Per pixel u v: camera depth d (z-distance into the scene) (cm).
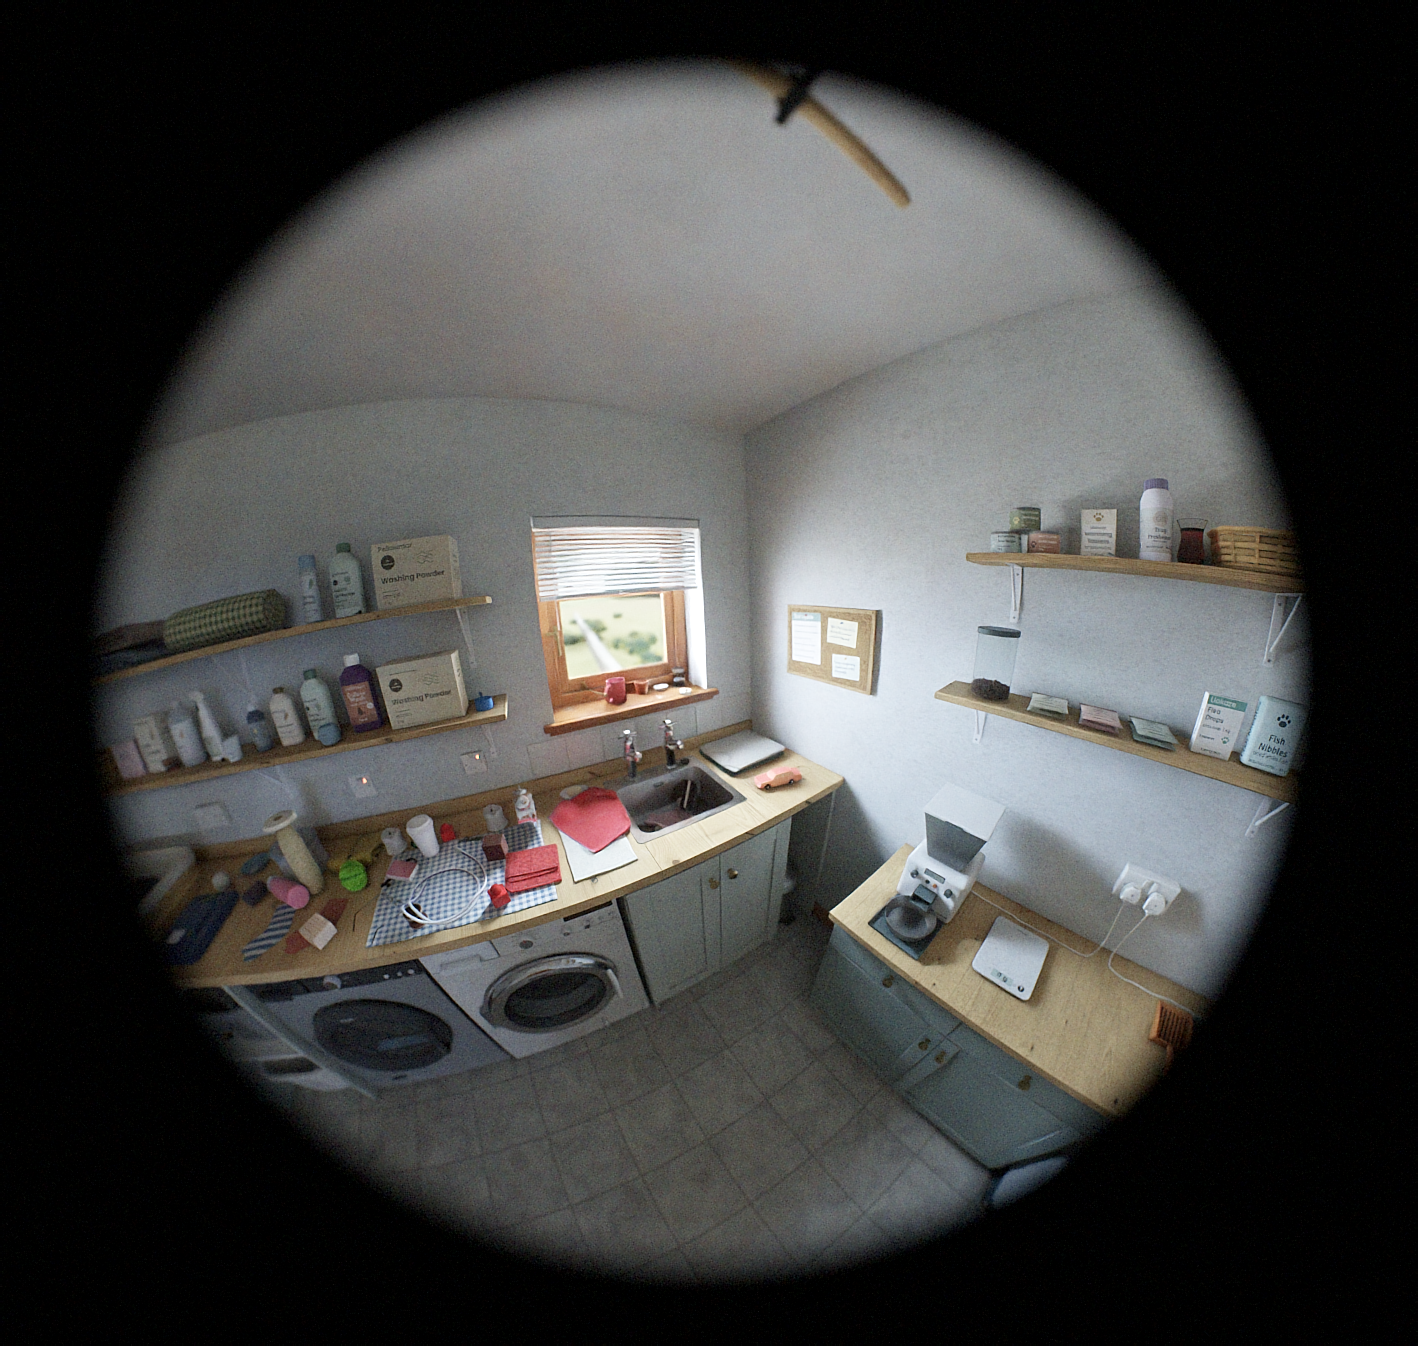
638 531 127.7
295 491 58.4
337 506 67.8
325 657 74.7
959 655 81.0
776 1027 95.0
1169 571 27.6
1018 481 57.0
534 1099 63.6
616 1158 48.3
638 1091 71.9
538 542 120.6
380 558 68.5
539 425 95.9
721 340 72.1
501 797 114.1
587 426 104.4
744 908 113.3
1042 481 52.0
